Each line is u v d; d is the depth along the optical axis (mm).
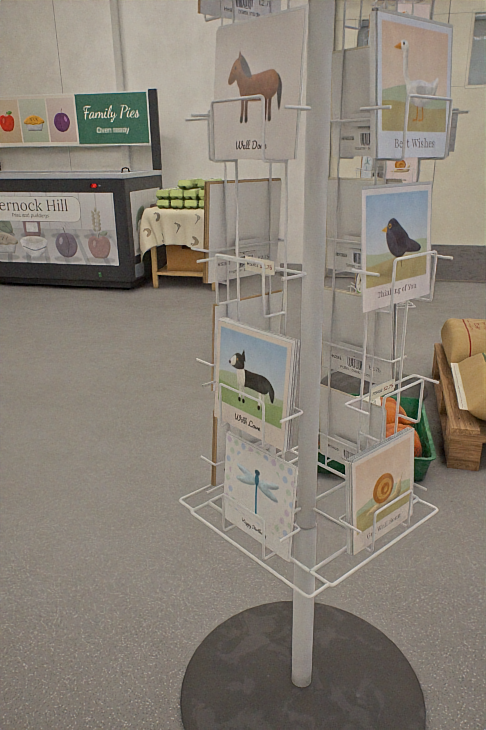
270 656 1202
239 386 825
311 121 775
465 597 1390
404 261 772
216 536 1622
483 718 1094
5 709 1123
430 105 713
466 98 4244
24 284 4801
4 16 4822
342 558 1528
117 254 4383
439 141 738
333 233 982
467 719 1093
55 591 1425
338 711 1083
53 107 4874
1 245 4594
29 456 2064
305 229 829
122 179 4179
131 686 1168
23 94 5010
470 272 4648
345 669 1171
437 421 2293
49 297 4354
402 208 749
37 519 1707
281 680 1141
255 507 881
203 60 4720
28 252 4558
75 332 3492
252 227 931
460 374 2156
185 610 1361
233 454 902
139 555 1549
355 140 909
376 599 1387
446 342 2477
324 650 1216
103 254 4411
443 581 1443
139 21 4735
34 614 1354
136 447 2118
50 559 1538
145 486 1869
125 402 2502
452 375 2350
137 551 1565
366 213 703
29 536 1631
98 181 4222
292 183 4730
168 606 1373
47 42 4811
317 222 819
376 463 853
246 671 1171
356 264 966
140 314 3866
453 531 1631
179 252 4546
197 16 4619
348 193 932
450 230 4578
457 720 1091
